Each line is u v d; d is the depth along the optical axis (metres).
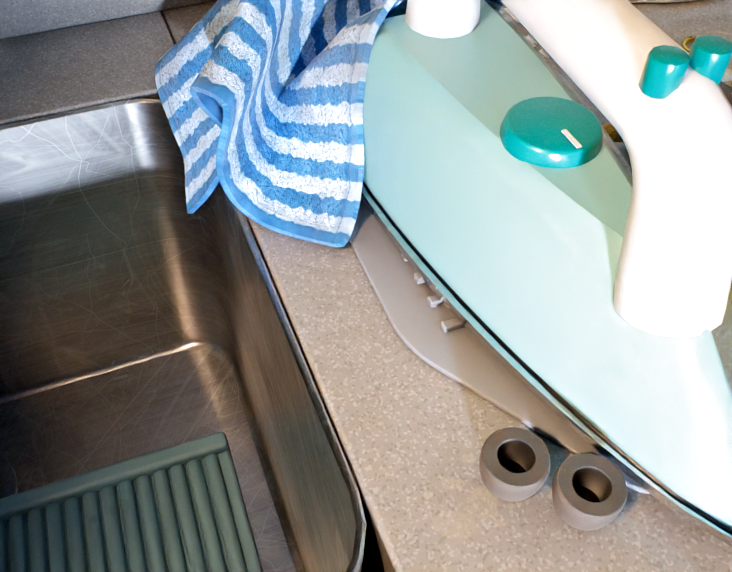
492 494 0.284
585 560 0.267
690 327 0.242
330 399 0.313
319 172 0.384
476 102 0.318
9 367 0.571
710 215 0.220
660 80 0.214
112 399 0.588
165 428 0.570
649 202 0.227
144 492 0.520
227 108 0.333
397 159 0.340
